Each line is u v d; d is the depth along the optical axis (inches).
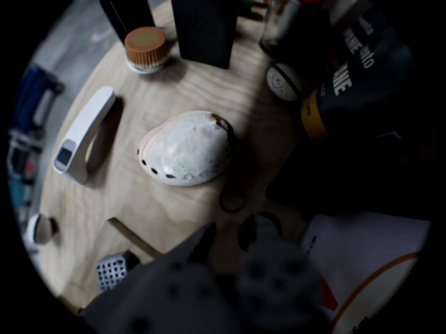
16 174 26.71
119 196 5.67
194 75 6.89
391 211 6.09
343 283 2.42
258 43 7.78
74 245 4.78
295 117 7.22
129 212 5.64
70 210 5.08
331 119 4.36
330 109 4.24
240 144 6.65
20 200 28.13
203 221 6.01
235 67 7.24
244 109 6.91
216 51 5.88
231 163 6.49
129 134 6.11
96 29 48.95
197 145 5.15
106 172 5.72
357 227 3.31
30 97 24.55
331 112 4.23
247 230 5.95
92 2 52.94
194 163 5.16
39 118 38.24
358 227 3.27
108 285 3.72
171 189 6.04
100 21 50.13
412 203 4.53
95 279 4.14
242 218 6.21
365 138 3.03
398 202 5.73
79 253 4.76
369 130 3.14
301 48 8.30
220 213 6.14
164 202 5.92
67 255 4.53
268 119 6.99
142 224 5.65
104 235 4.69
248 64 7.37
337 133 4.42
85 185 5.45
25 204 28.73
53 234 4.54
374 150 9.53
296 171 5.11
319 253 4.17
